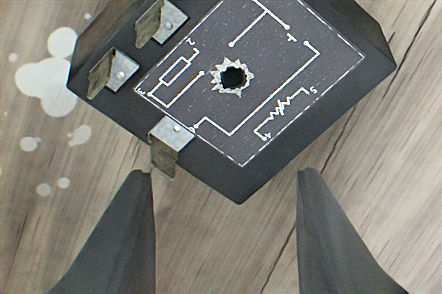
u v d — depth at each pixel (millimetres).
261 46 170
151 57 165
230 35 166
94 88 155
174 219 213
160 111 172
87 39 171
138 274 96
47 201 200
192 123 175
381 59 179
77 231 207
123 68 165
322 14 169
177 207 211
